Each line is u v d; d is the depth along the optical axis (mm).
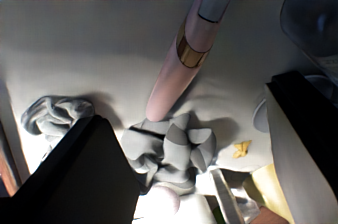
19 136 273
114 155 67
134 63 235
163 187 425
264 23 234
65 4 182
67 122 237
